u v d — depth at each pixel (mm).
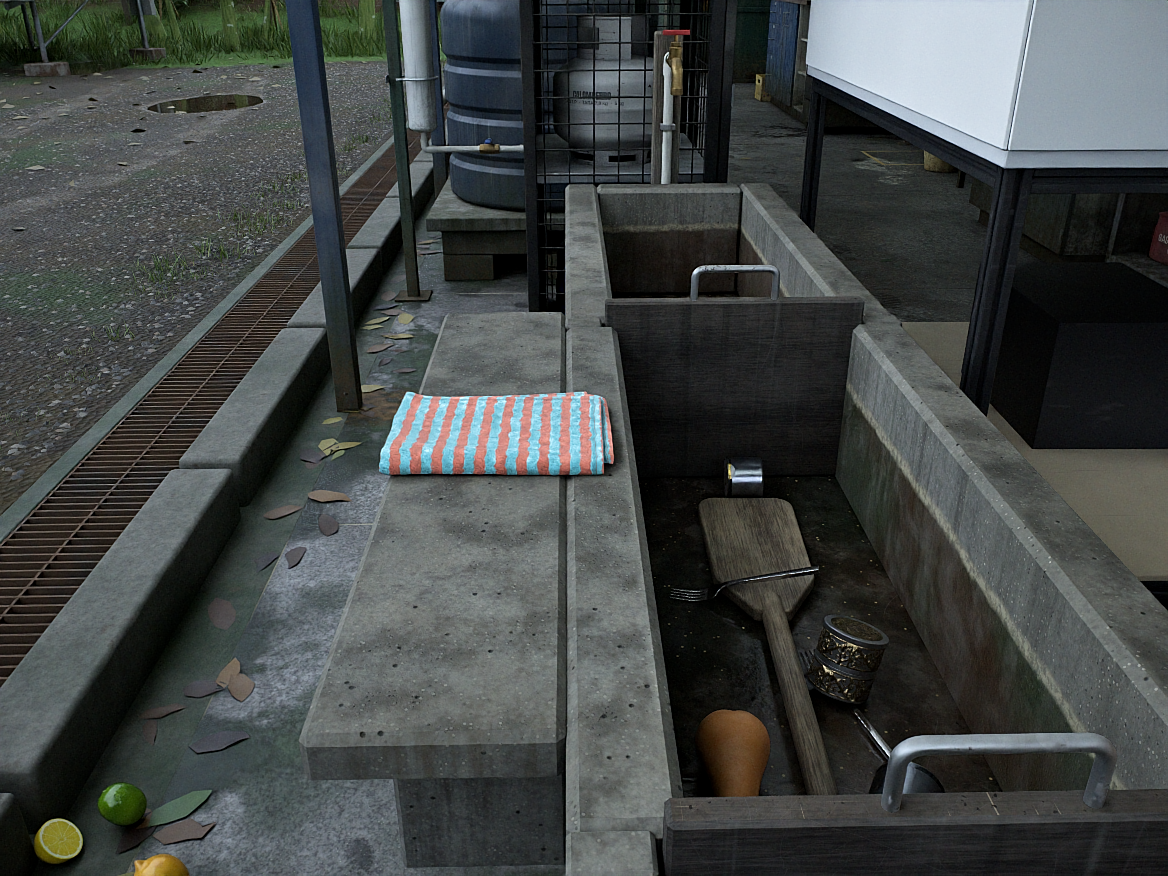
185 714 1570
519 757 623
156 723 1548
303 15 2209
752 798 530
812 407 1388
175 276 3813
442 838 750
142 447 2459
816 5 2204
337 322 2526
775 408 1387
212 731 1531
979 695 926
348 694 652
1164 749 637
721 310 1322
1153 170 1242
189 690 1619
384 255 3822
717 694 1007
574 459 927
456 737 619
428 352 3039
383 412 2629
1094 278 2037
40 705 1410
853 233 4377
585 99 2394
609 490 905
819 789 847
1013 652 853
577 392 1103
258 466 2251
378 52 13489
